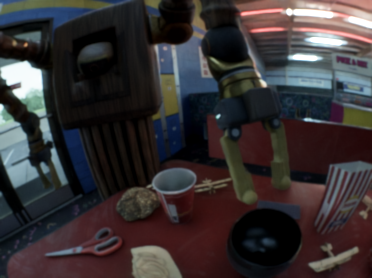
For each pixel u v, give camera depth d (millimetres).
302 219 248
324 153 554
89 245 237
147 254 206
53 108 1196
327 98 1644
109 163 465
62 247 220
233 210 335
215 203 369
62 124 375
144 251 218
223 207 351
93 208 369
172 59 1965
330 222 173
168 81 1956
